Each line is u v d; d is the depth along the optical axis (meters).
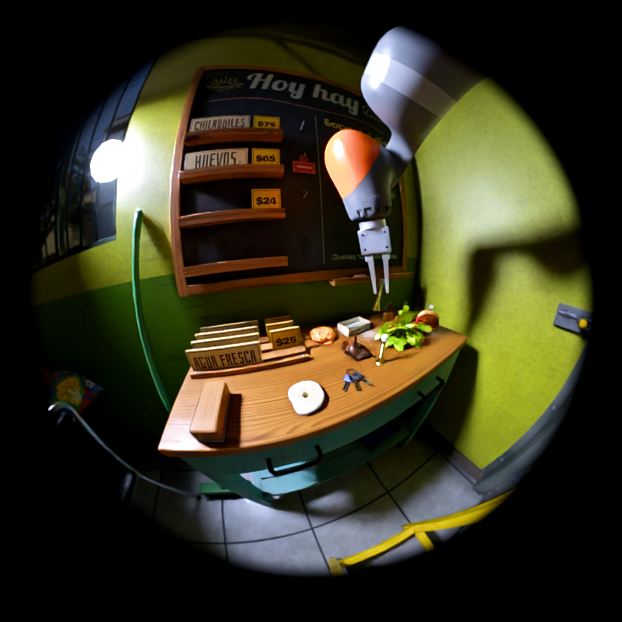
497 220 0.308
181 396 0.237
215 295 0.449
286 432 0.196
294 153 0.395
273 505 0.344
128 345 0.356
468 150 0.302
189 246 0.369
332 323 0.596
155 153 0.257
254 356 0.349
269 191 0.380
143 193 0.284
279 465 0.218
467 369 0.469
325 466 0.444
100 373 0.302
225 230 0.395
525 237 0.224
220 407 0.201
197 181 0.321
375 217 0.279
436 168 0.471
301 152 0.400
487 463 0.221
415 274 0.733
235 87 0.246
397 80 0.068
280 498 0.383
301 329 0.560
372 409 0.237
